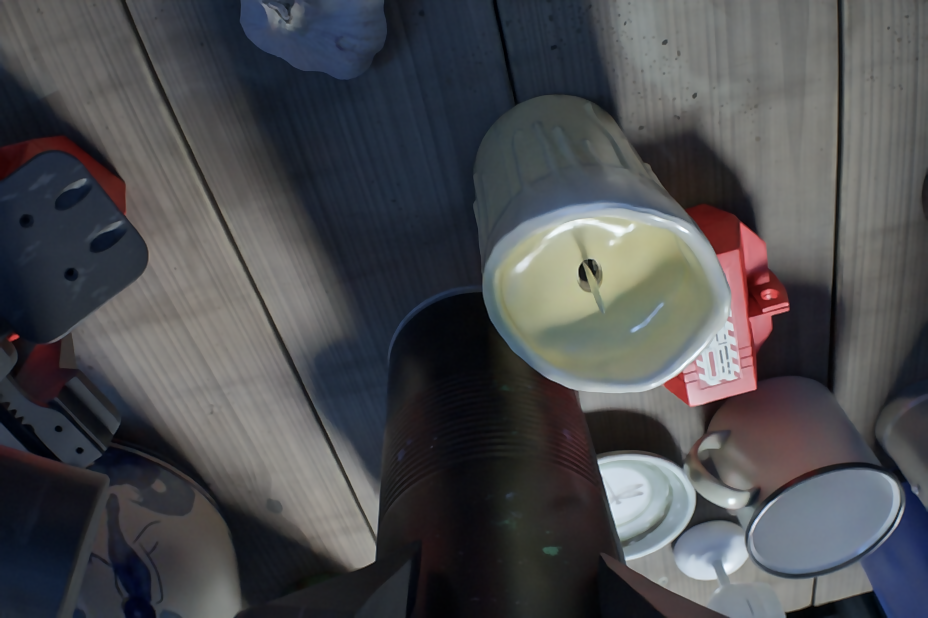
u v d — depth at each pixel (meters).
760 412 0.404
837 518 0.419
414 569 0.221
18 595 0.161
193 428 0.418
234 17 0.298
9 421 0.273
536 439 0.285
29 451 0.270
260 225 0.351
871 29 0.316
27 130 0.317
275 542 0.476
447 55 0.312
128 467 0.391
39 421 0.273
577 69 0.320
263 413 0.415
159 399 0.405
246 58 0.308
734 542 0.483
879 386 0.434
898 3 0.309
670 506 0.461
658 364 0.261
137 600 0.331
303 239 0.356
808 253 0.379
